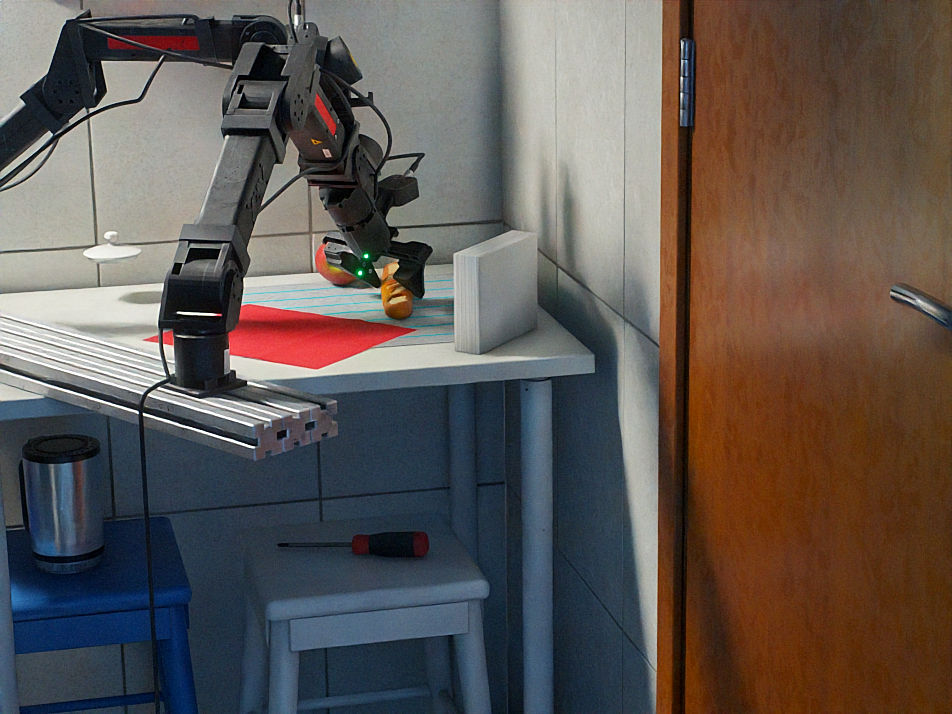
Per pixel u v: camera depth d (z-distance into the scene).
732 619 2.288
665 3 2.309
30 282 3.015
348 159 2.728
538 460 2.711
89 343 2.573
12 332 2.634
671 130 2.322
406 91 3.070
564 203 2.811
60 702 3.033
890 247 1.819
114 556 2.845
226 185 2.425
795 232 2.028
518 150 3.026
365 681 3.291
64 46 2.671
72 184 2.994
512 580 3.262
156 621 2.741
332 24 3.020
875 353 1.867
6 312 2.726
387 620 2.725
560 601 2.988
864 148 1.857
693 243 2.319
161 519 2.982
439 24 3.056
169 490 3.140
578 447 2.836
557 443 2.944
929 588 1.795
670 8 2.294
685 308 2.356
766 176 2.091
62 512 2.755
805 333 2.022
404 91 3.069
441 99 3.085
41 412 2.505
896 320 1.819
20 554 2.857
